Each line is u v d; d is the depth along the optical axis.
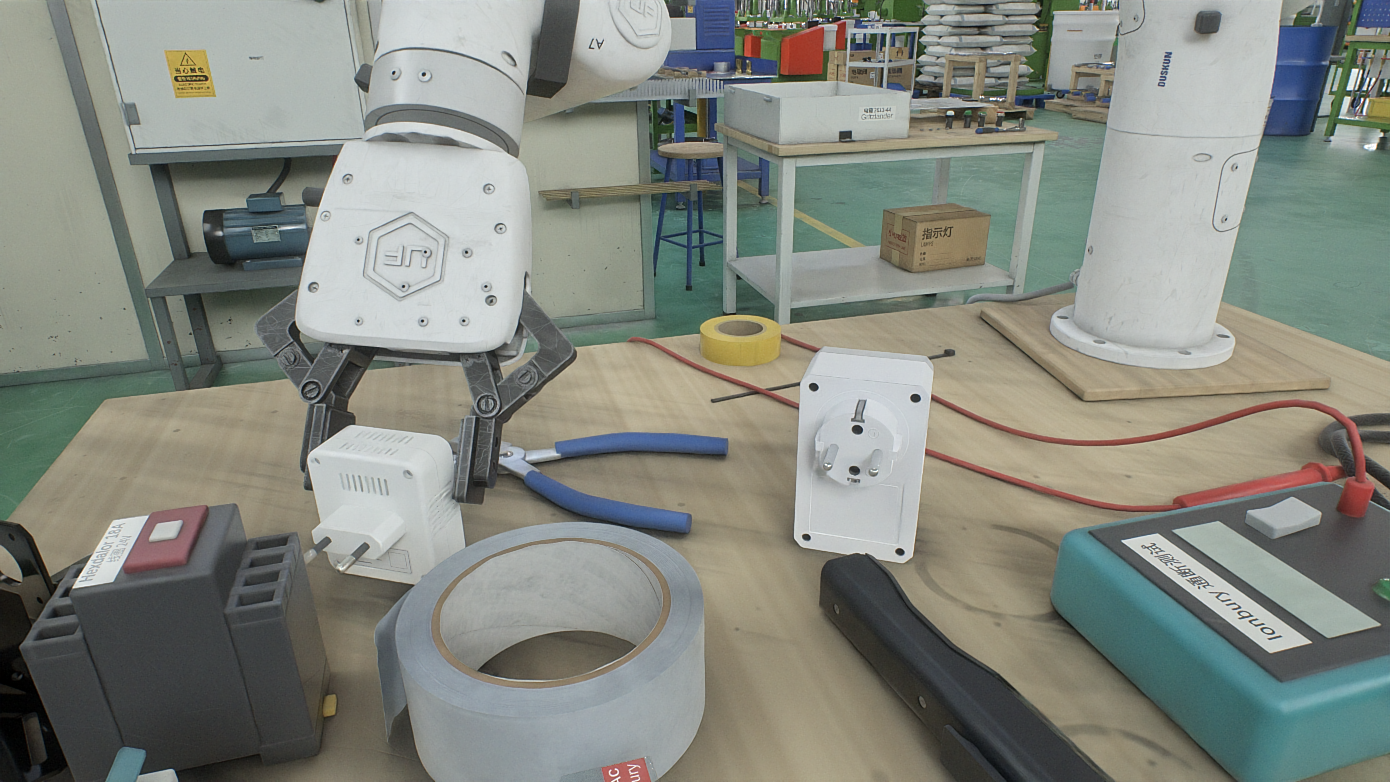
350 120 2.467
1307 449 0.512
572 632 0.368
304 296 0.396
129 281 2.706
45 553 0.427
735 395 0.590
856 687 0.337
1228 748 0.290
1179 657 0.306
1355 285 3.545
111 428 0.556
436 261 0.396
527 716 0.264
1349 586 0.322
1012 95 8.669
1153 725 0.317
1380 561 0.336
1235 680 0.285
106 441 0.539
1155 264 0.593
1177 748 0.307
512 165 0.412
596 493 0.474
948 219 2.955
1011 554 0.417
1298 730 0.275
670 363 0.648
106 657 0.272
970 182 5.713
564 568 0.356
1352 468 0.457
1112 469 0.493
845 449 0.377
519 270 0.407
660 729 0.289
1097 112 8.500
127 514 0.459
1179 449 0.514
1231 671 0.287
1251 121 0.555
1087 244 0.642
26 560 0.354
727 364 0.643
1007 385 0.603
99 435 0.546
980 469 0.489
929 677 0.308
